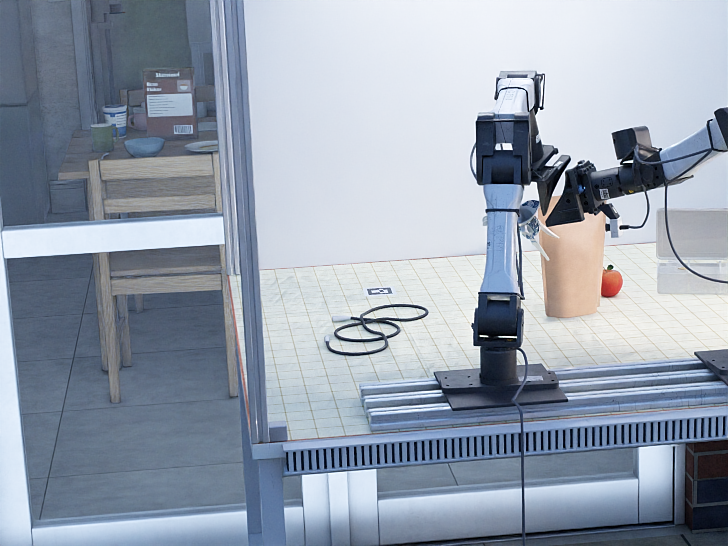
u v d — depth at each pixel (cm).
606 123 373.1
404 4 360.6
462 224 375.1
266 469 264.7
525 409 268.2
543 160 302.2
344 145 367.1
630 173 297.2
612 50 368.9
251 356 258.4
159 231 394.4
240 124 249.5
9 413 401.8
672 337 308.7
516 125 273.8
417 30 362.5
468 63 365.7
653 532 426.3
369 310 333.3
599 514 426.9
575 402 268.4
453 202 373.5
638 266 361.0
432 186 372.0
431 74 365.4
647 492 426.8
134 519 413.5
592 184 300.1
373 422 265.6
